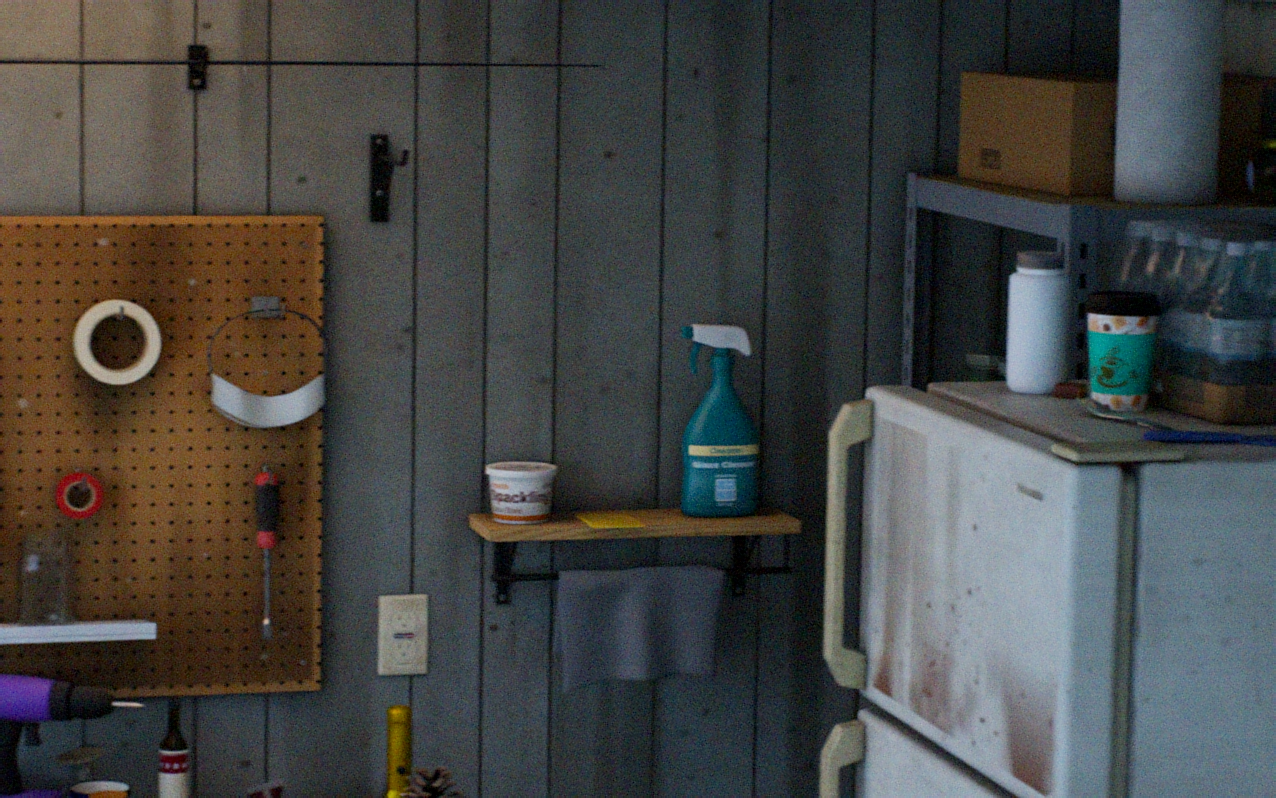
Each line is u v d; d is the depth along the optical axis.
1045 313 4.268
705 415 4.987
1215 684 3.794
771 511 5.064
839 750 4.377
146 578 4.873
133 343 4.826
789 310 5.082
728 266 5.050
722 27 5.002
